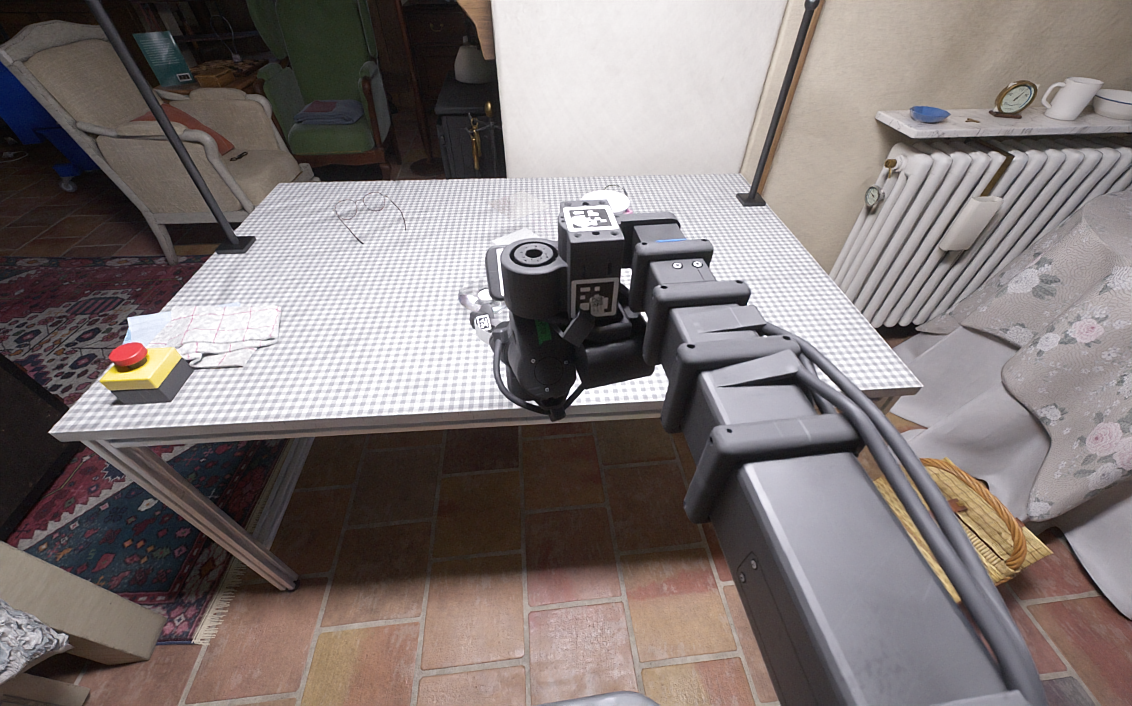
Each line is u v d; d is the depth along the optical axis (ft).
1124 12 3.963
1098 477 3.445
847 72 4.062
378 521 4.214
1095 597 3.806
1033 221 4.836
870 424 0.503
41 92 5.434
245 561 3.268
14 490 4.025
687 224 3.563
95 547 3.985
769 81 4.048
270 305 2.646
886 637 0.388
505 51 3.666
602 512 4.304
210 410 2.169
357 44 8.521
